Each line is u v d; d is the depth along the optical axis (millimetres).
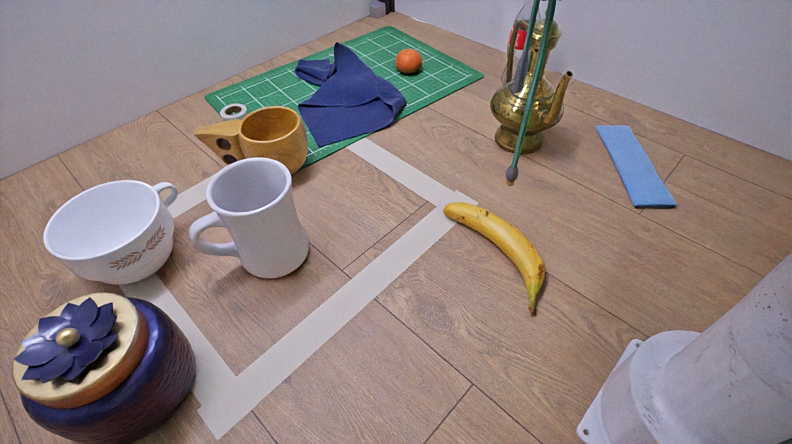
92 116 673
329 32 931
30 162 643
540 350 431
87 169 639
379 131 686
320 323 457
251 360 431
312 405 399
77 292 490
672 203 554
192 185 609
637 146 633
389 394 405
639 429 321
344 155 647
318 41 907
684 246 516
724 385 262
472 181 602
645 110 709
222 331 453
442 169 620
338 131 682
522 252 484
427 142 664
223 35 761
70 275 507
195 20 712
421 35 915
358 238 536
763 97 596
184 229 553
